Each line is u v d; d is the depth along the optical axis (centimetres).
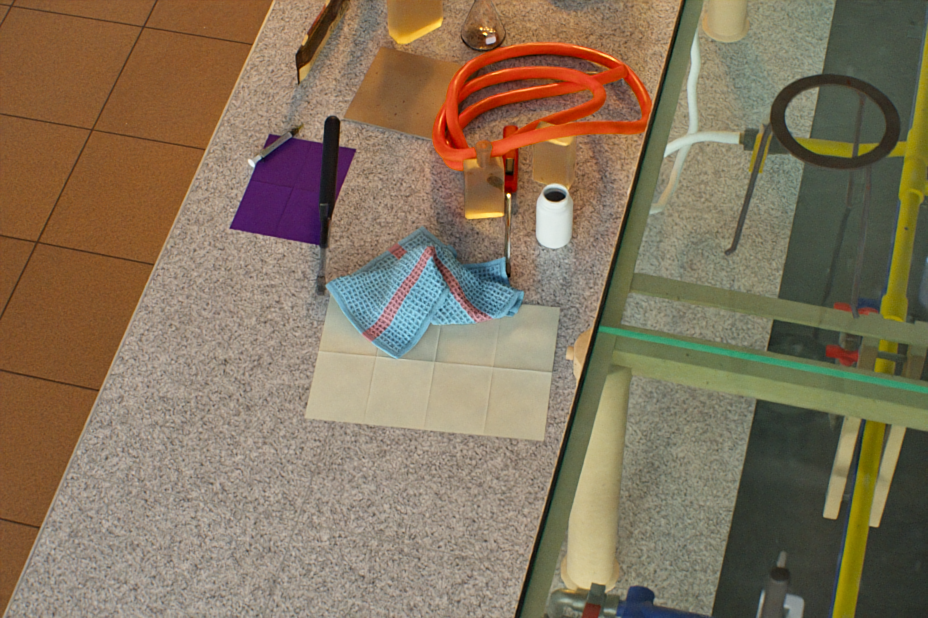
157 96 414.7
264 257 274.8
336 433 257.3
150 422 258.6
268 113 290.8
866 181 193.7
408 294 266.0
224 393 261.2
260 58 297.6
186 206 280.4
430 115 289.5
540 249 275.1
